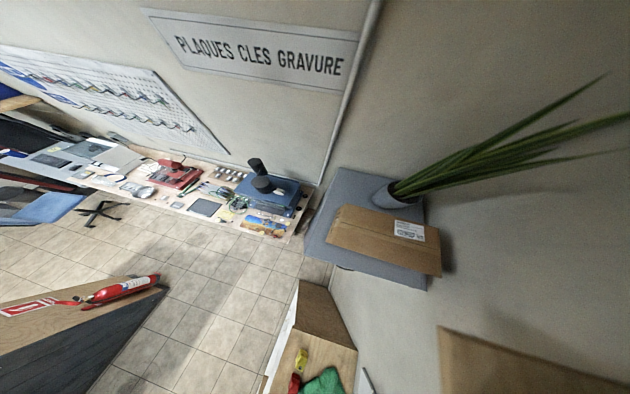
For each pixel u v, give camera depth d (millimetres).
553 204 299
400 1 204
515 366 151
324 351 650
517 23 196
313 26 252
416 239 391
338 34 253
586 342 214
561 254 265
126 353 1121
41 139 1362
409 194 459
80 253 1494
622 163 246
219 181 1081
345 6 222
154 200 968
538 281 276
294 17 248
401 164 548
